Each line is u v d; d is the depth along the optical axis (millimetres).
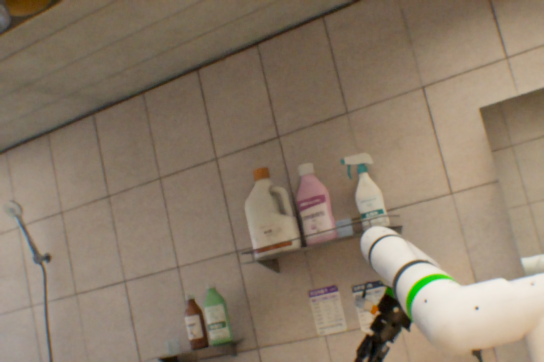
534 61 1865
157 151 2461
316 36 2178
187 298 2287
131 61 2204
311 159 2171
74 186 2644
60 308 2657
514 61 1889
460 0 1966
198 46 2205
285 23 2178
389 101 2056
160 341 2425
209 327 2230
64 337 2641
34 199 2744
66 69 2147
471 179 1934
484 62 1928
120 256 2525
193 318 2265
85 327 2593
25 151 2778
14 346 2769
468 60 1949
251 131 2279
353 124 2108
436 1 1999
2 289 2813
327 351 2123
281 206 2216
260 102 2267
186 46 2182
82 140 2633
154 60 2238
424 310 1296
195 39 2142
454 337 1236
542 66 1854
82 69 2177
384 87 2065
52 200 2697
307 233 2073
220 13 1995
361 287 2076
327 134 2148
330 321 2119
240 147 2297
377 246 1620
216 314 2220
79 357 2602
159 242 2442
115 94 2476
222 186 2326
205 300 2246
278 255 2082
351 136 2110
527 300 1266
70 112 2559
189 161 2393
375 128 2074
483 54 1930
